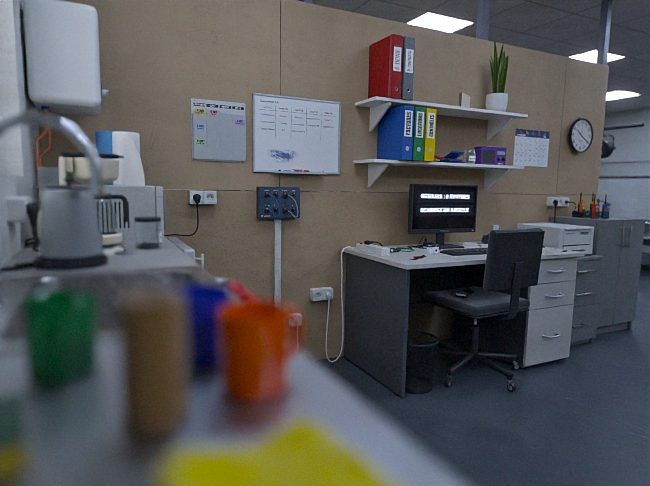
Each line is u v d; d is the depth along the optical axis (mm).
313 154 2822
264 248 2765
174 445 411
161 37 2382
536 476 1837
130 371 422
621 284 3657
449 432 2157
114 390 518
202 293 638
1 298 873
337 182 2928
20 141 1673
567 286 2987
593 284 3373
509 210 3619
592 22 4426
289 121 2729
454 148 3307
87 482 362
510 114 3170
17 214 1367
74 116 2254
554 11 4175
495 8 4131
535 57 3548
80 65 1847
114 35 2288
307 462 367
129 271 1218
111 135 2049
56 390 520
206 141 2505
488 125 3408
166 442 416
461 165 3034
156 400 425
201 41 2470
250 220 2707
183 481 320
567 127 3797
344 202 2967
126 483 358
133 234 1934
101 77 2285
